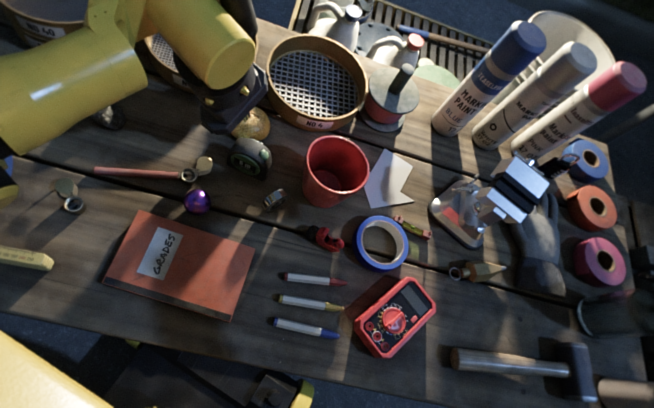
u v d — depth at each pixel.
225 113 0.530
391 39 1.040
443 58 1.473
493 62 0.644
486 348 0.660
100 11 0.332
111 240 0.569
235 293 0.574
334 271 0.641
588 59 0.618
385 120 0.758
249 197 0.651
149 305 0.550
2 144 0.301
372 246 0.676
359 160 0.636
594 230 0.812
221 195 0.639
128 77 0.342
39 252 0.538
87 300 0.532
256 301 0.590
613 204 0.830
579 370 0.645
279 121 0.724
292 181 0.683
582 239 0.811
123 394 1.045
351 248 0.686
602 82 0.652
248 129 0.664
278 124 0.721
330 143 0.636
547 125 0.757
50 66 0.305
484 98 0.697
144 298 0.551
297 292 0.612
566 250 0.788
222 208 0.633
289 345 0.579
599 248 0.772
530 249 0.735
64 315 0.518
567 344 0.668
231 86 0.454
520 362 0.635
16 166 0.573
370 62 0.843
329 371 0.580
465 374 0.633
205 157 0.636
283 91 0.752
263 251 0.622
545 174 0.844
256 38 0.719
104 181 0.599
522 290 0.725
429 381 0.613
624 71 0.631
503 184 0.603
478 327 0.671
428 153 0.789
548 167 0.822
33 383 0.061
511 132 0.765
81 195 0.582
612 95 0.645
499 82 0.659
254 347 0.565
